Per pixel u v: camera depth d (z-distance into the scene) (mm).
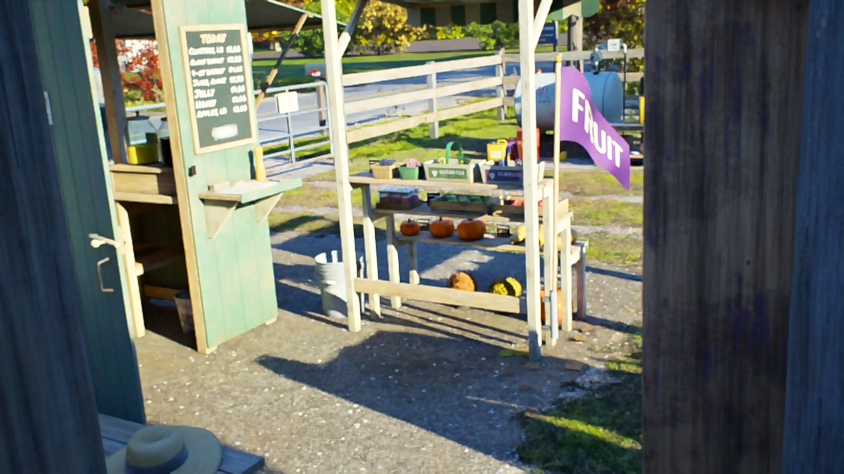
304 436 3696
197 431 2709
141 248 5286
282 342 4854
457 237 5159
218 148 4641
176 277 5569
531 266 4247
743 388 851
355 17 4726
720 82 791
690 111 811
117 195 4837
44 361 386
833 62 569
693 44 795
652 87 824
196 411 4015
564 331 4761
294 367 4475
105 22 5289
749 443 861
